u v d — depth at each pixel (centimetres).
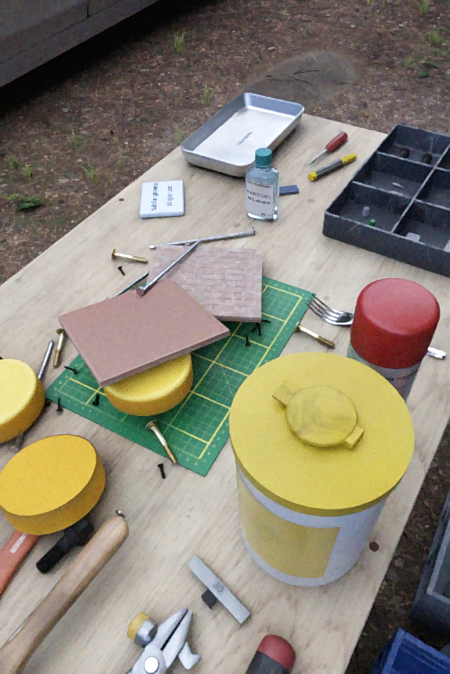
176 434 58.7
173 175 93.4
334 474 35.8
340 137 97.1
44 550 51.0
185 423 59.6
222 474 55.6
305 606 47.0
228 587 48.2
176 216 85.5
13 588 48.8
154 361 55.3
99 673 44.2
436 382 62.3
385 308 42.8
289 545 41.0
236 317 65.3
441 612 110.1
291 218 84.1
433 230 80.4
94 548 46.8
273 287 73.6
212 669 44.1
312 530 37.8
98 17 302.9
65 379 64.3
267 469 36.2
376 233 75.4
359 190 83.8
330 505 34.4
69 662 44.8
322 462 36.3
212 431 58.8
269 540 42.4
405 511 52.3
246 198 82.4
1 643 45.9
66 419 60.8
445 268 73.0
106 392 57.1
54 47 286.6
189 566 48.6
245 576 48.8
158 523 52.4
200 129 97.1
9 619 47.1
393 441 37.3
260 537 43.4
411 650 100.4
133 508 53.5
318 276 75.0
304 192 88.6
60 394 62.8
